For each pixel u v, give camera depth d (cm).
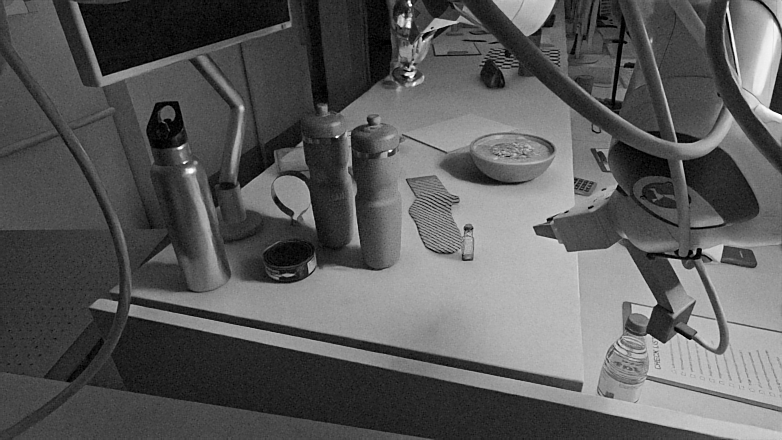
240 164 335.5
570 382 58.1
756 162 31.2
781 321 101.0
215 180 311.0
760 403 83.2
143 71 60.6
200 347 69.8
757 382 86.9
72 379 104.1
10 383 59.5
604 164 173.1
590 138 197.5
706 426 51.8
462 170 112.5
